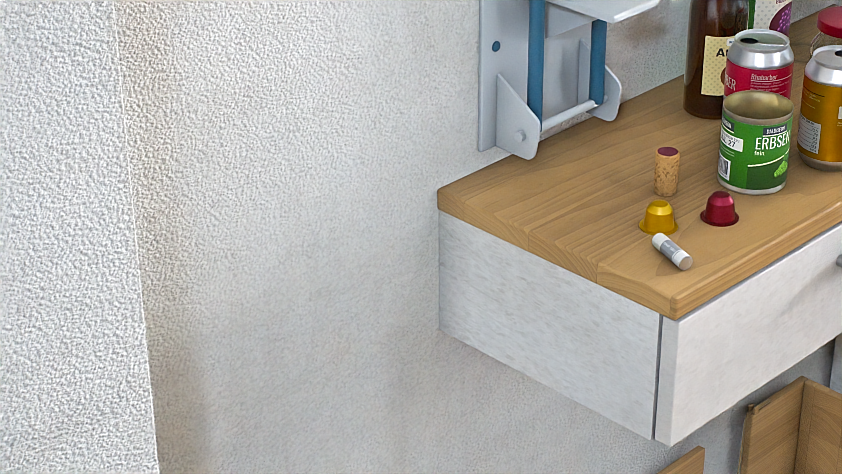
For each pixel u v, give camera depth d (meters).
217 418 1.668
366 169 1.696
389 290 1.782
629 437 2.211
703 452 2.293
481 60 1.753
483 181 1.791
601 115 1.867
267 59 1.555
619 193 1.767
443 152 1.768
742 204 1.745
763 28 1.930
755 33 1.829
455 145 1.777
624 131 1.888
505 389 1.985
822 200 1.751
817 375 2.518
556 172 1.807
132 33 1.440
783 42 1.806
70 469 1.348
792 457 2.480
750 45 1.802
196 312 1.601
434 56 1.709
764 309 1.711
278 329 1.686
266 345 1.681
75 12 1.206
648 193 1.767
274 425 1.729
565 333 1.720
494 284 1.770
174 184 1.529
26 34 1.184
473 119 1.783
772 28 1.932
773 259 1.692
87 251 1.286
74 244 1.275
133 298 1.333
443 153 1.768
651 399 1.665
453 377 1.909
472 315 1.812
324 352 1.744
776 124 1.726
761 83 1.796
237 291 1.629
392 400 1.847
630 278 1.626
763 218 1.720
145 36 1.450
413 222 1.772
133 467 1.395
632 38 1.927
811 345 1.806
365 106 1.665
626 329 1.656
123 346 1.343
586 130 1.891
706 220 1.715
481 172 1.808
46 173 1.235
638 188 1.776
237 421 1.689
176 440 1.639
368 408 1.823
